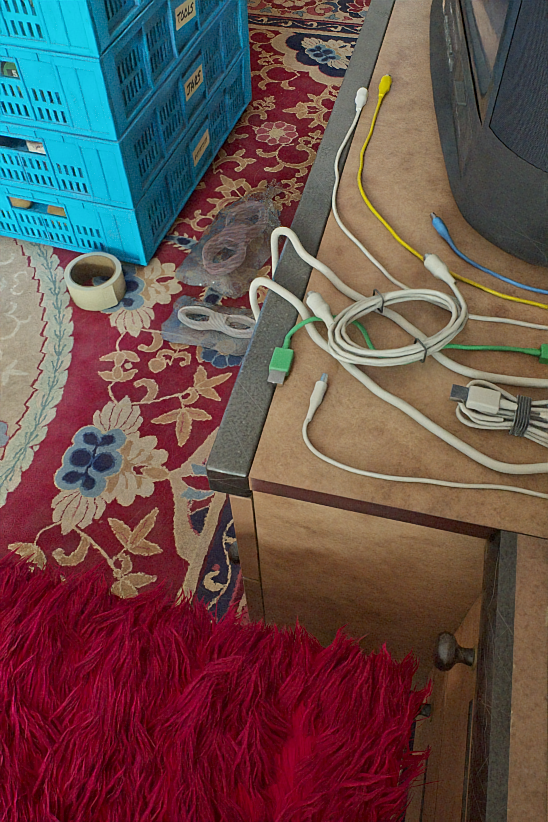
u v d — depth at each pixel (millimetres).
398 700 454
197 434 1024
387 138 697
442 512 443
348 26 1784
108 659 470
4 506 957
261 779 413
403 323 535
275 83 1620
